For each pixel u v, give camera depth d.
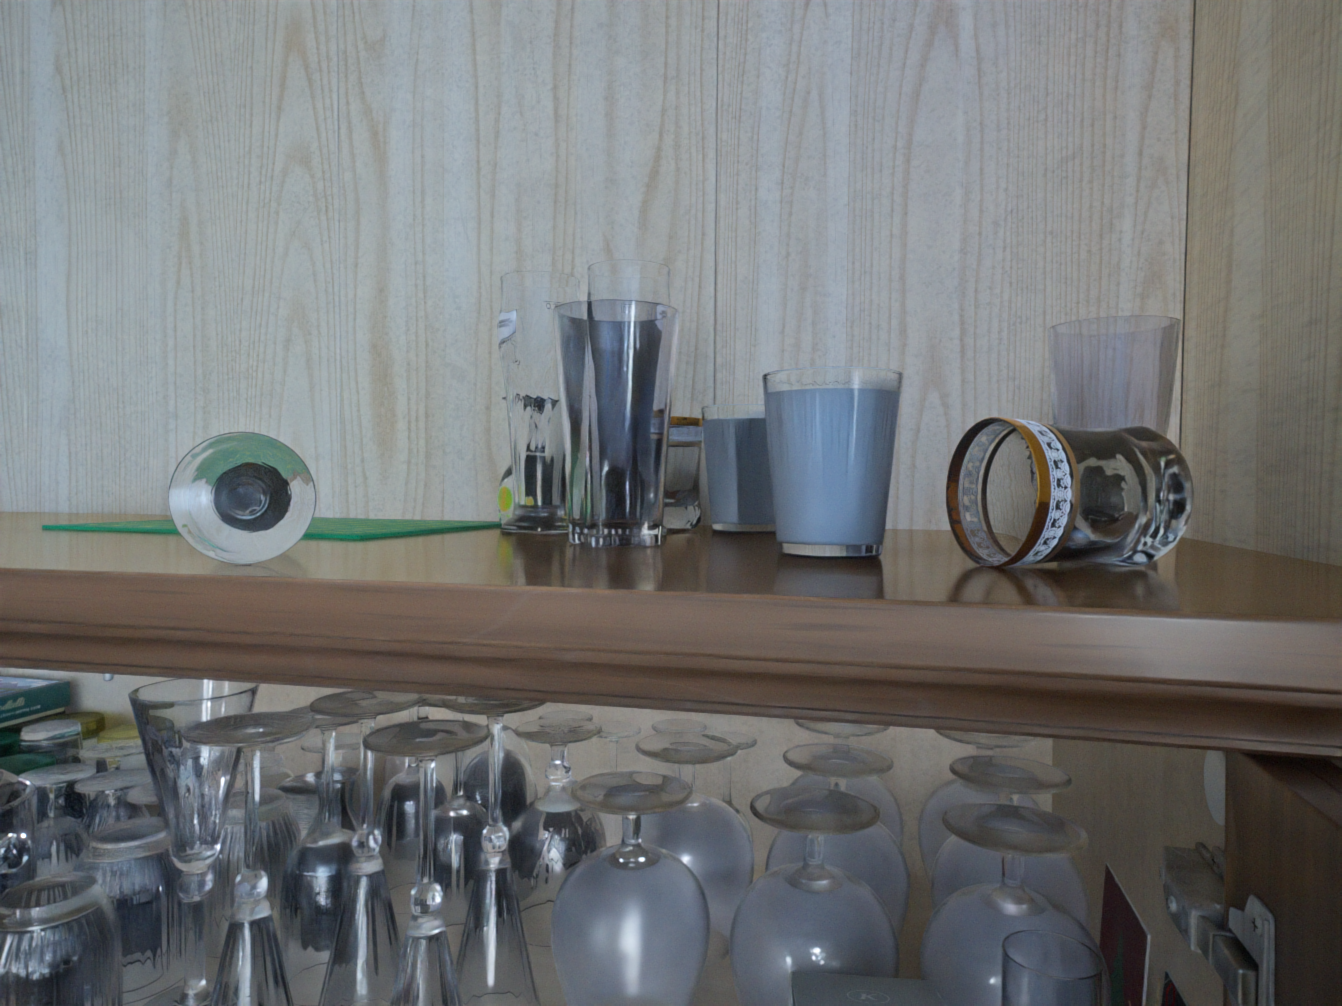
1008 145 0.803
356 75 0.949
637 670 0.365
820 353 0.845
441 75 0.927
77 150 1.032
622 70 0.883
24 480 1.060
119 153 1.019
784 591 0.346
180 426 1.010
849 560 0.486
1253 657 0.297
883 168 0.828
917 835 0.805
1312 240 0.546
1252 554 0.555
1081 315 0.792
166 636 0.401
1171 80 0.772
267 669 0.409
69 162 1.035
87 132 1.028
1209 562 0.495
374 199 0.948
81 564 0.433
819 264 0.843
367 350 0.954
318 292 0.966
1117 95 0.782
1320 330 0.533
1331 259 0.522
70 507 1.046
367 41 0.945
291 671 0.406
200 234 0.998
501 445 0.922
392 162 0.942
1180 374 0.775
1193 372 0.748
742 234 0.859
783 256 0.851
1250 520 0.628
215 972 0.655
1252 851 0.322
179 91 0.999
